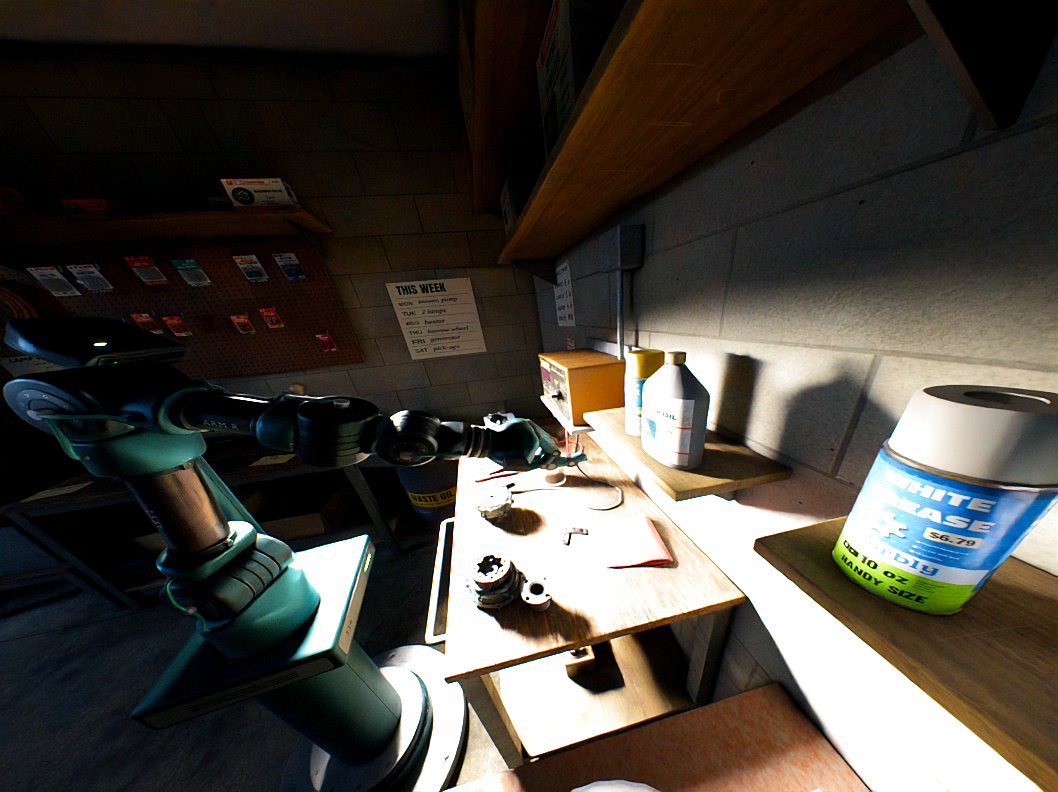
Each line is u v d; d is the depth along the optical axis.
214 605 0.468
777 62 0.262
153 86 1.086
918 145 0.239
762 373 0.421
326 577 0.681
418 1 0.976
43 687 1.092
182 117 1.131
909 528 0.191
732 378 0.475
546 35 0.402
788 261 0.353
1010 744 0.149
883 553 0.208
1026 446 0.148
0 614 1.420
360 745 0.722
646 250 0.610
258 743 0.889
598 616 0.546
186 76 1.091
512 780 0.446
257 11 0.961
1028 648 0.183
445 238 1.465
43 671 1.147
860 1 0.212
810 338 0.350
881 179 0.263
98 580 1.269
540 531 0.768
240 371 1.514
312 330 1.500
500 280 1.596
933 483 0.175
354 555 0.739
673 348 0.600
